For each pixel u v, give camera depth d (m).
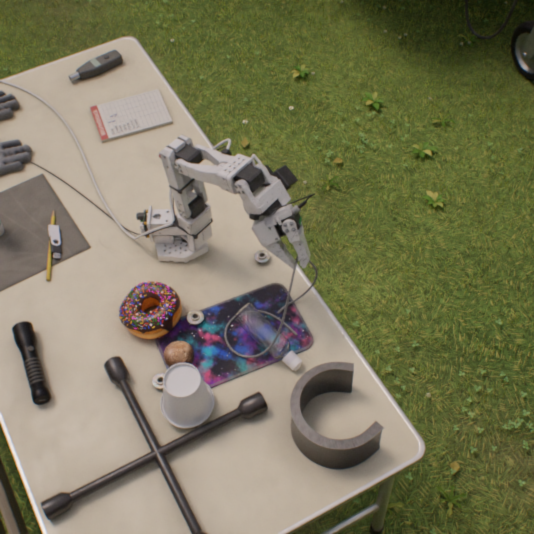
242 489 1.215
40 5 3.120
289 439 1.261
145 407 1.299
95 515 1.197
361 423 1.274
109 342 1.373
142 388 1.320
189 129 1.671
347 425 1.273
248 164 1.219
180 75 2.861
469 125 2.680
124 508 1.202
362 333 2.216
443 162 2.585
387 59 2.886
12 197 1.569
